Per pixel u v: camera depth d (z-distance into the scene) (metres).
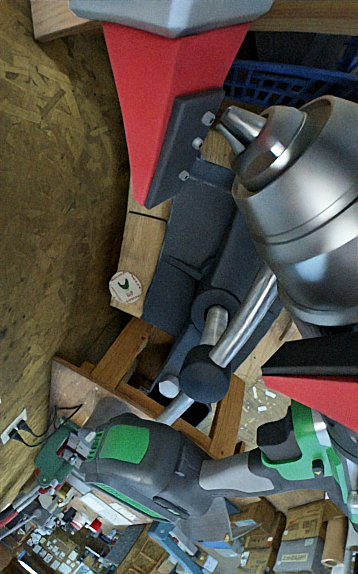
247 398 0.871
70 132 0.196
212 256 0.236
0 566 1.243
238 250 0.144
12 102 0.122
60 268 0.410
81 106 0.160
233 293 0.182
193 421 0.777
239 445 0.449
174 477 0.121
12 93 0.111
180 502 0.122
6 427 0.651
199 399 0.184
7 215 0.247
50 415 0.877
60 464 0.748
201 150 0.157
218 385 0.157
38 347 0.530
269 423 0.061
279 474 0.057
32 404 0.710
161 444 0.130
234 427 0.470
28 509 1.065
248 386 0.831
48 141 0.193
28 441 0.914
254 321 0.102
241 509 1.185
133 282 0.534
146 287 0.519
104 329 0.910
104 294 0.684
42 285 0.400
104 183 0.333
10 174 0.204
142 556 2.753
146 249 0.437
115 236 0.510
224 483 0.098
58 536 7.206
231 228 0.134
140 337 0.686
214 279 0.193
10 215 0.250
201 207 0.190
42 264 0.363
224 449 0.450
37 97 0.126
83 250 0.433
